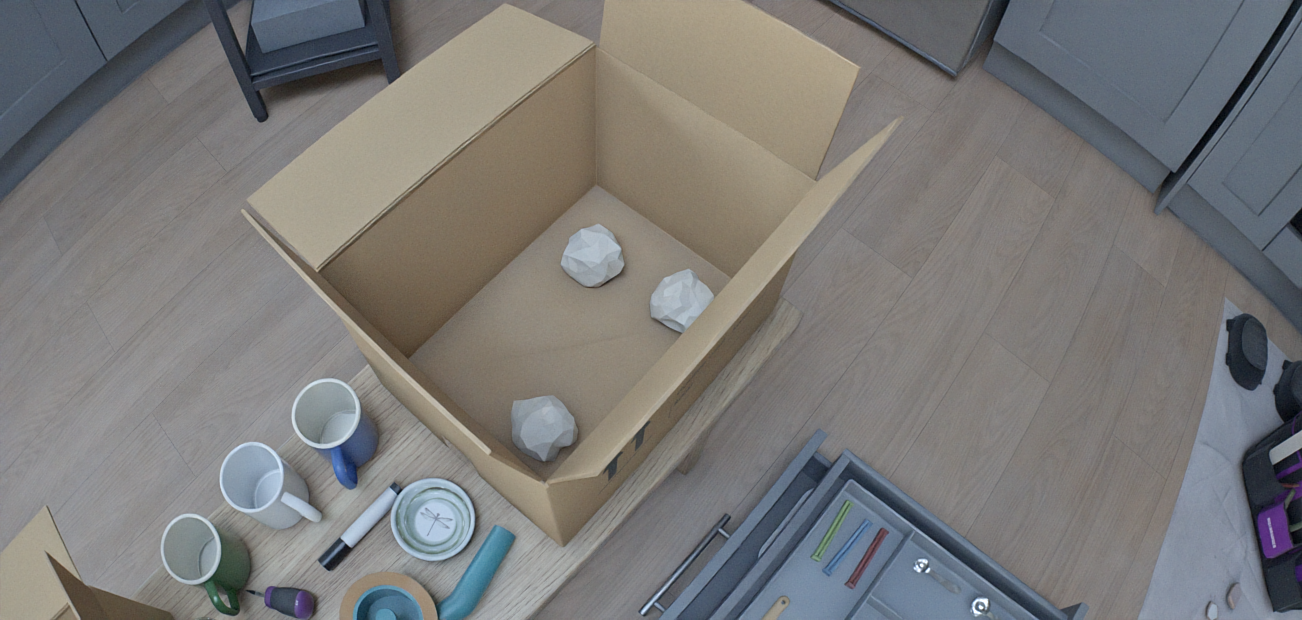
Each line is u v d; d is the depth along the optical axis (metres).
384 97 0.813
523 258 1.001
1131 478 1.298
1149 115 1.504
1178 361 1.438
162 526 1.208
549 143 0.896
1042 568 1.213
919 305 1.502
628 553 1.243
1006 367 1.432
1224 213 1.473
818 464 1.219
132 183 1.622
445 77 0.823
